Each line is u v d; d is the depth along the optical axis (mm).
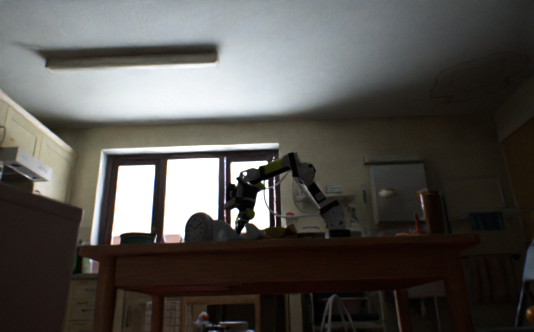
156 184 4214
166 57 3119
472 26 2937
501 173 3972
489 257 3613
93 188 4037
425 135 4132
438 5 2730
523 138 3716
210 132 4211
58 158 3809
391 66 3376
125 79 3453
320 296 3516
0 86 3503
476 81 3626
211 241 1280
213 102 3850
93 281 3149
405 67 3395
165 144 4179
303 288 1862
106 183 4221
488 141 4090
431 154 4060
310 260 1304
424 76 3529
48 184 3625
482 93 3824
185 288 1596
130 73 3373
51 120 4100
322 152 4100
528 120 3611
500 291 3509
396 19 2847
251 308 3609
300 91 3707
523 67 3440
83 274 3154
